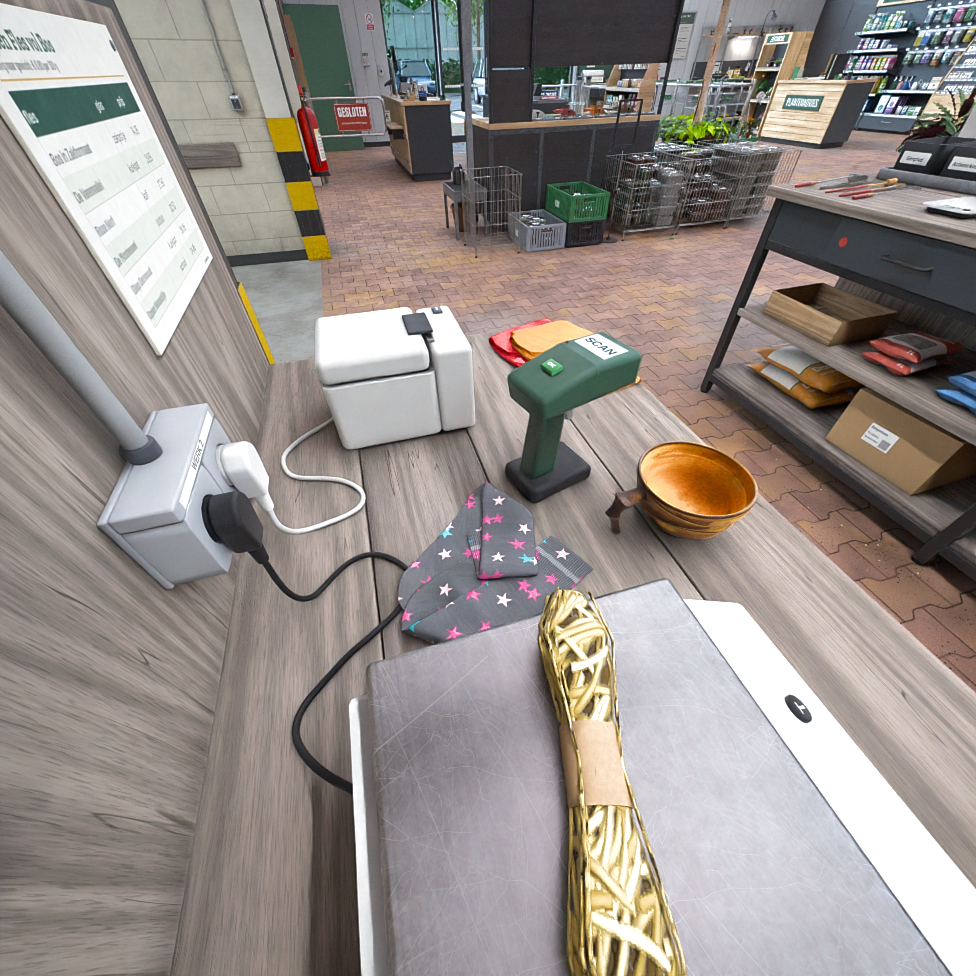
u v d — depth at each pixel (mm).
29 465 231
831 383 1815
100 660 248
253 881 280
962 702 351
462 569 440
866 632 394
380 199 5873
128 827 243
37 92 306
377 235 4614
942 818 299
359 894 213
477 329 2926
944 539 1418
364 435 573
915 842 249
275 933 263
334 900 273
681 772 230
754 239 4276
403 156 7003
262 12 2962
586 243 4213
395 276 3698
